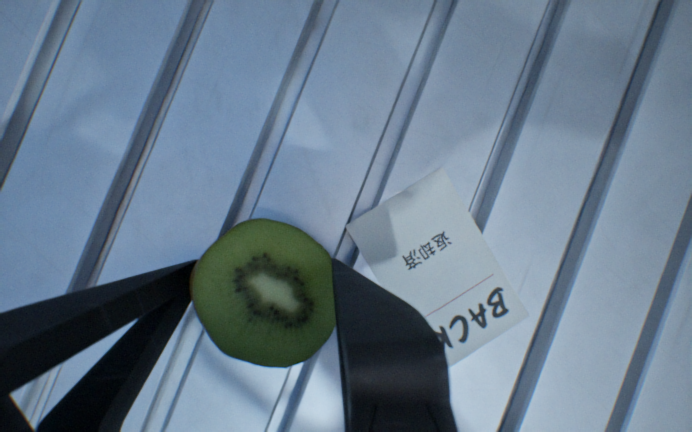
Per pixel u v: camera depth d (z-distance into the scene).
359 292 0.101
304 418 0.169
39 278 0.161
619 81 0.182
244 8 0.168
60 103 0.162
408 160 0.173
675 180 0.184
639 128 0.182
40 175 0.161
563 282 0.185
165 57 0.166
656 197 0.183
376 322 0.081
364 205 0.184
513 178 0.177
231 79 0.167
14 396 0.160
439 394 0.068
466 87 0.176
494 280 0.176
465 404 0.175
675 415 0.183
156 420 0.176
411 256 0.173
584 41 0.180
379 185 0.184
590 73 0.180
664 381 0.183
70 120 0.162
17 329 0.079
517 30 0.178
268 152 0.180
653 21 0.196
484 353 0.176
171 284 0.125
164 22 0.165
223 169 0.167
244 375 0.167
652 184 0.183
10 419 0.072
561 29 0.179
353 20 0.172
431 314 0.173
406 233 0.172
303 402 0.169
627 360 0.181
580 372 0.180
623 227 0.182
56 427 0.096
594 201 0.186
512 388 0.177
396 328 0.078
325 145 0.170
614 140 0.189
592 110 0.180
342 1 0.171
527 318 0.178
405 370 0.068
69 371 0.162
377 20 0.172
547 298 0.191
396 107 0.185
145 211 0.164
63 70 0.162
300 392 0.172
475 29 0.176
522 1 0.178
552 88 0.179
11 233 0.160
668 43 0.184
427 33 0.186
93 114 0.163
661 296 0.189
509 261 0.177
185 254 0.165
